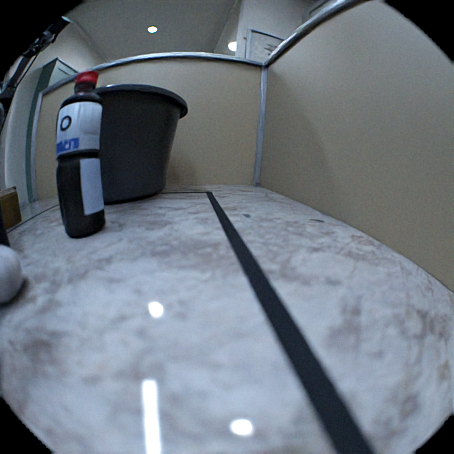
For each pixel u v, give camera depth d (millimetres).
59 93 279
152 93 226
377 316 81
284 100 430
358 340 68
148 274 115
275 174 558
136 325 73
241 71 489
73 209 137
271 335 77
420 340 51
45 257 106
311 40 212
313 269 137
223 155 641
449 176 79
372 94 156
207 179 668
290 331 79
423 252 134
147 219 228
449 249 91
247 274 126
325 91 261
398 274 126
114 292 92
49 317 55
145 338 68
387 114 147
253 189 594
